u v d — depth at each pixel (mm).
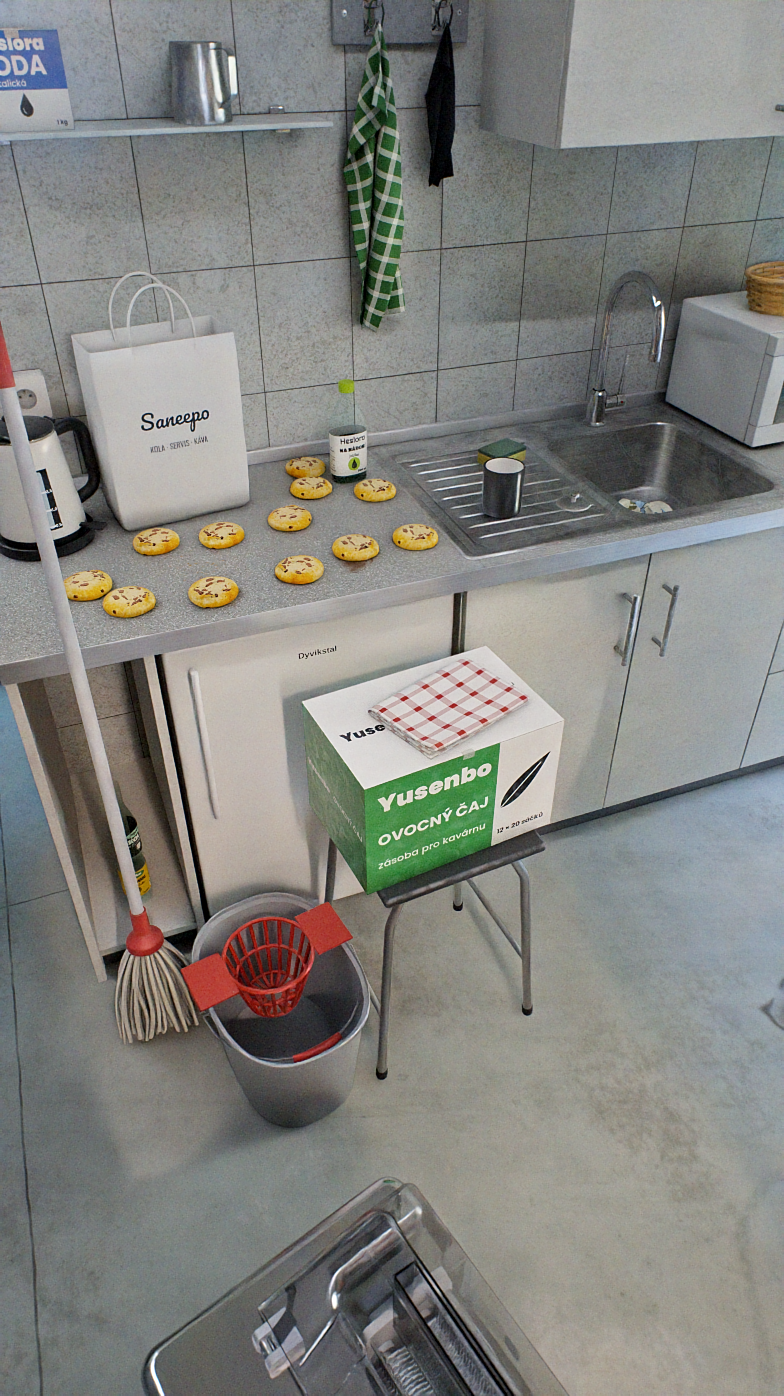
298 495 1902
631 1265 1542
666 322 2239
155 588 1622
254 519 1834
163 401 1674
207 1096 1775
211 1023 1899
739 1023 1900
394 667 1770
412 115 1776
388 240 1799
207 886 1924
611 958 2027
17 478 1625
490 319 2069
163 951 1778
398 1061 1832
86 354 1589
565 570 1752
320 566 1652
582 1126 1728
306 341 1947
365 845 1444
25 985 1972
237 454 1803
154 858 2128
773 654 2155
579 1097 1773
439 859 1551
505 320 2083
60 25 1511
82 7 1509
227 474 1815
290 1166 1670
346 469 1940
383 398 2083
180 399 1689
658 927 2093
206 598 1564
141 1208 1613
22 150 1586
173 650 1537
